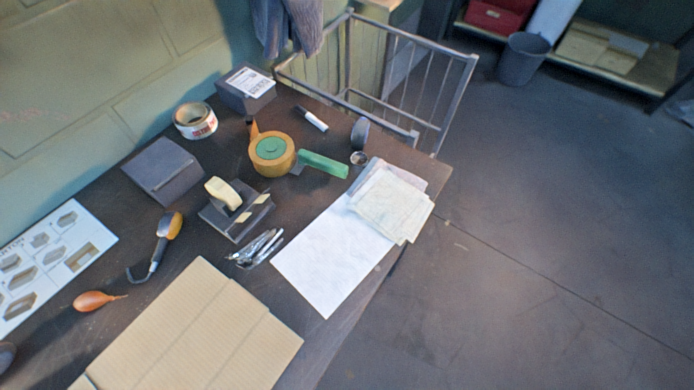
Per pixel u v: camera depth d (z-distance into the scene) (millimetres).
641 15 2274
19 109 561
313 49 921
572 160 1895
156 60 721
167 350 536
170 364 524
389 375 1280
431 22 2445
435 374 1284
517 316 1408
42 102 583
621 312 1421
